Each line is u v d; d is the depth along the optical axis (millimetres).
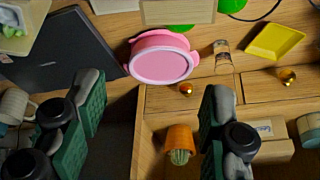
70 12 413
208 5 237
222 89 103
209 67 555
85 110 94
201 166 95
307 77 500
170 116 557
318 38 453
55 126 86
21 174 71
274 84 517
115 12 421
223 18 431
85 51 501
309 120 495
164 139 682
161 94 599
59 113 89
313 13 404
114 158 783
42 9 377
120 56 540
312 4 369
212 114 95
